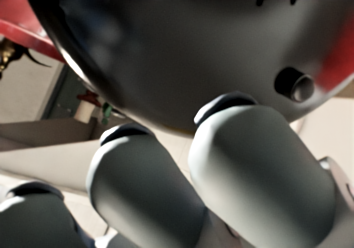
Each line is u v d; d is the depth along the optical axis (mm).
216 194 59
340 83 226
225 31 170
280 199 57
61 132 1210
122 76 157
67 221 83
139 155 75
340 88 229
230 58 179
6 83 2419
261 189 56
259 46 183
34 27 650
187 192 80
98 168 75
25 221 76
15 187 86
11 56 1008
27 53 1058
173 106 177
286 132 60
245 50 180
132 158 74
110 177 73
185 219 79
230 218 62
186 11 156
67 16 136
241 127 59
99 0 138
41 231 76
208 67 175
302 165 59
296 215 60
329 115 402
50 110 2312
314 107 226
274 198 57
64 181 783
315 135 407
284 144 58
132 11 146
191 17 159
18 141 1141
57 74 2448
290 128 61
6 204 81
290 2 193
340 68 219
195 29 162
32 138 1162
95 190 74
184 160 696
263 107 65
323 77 216
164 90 170
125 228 76
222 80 183
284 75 201
